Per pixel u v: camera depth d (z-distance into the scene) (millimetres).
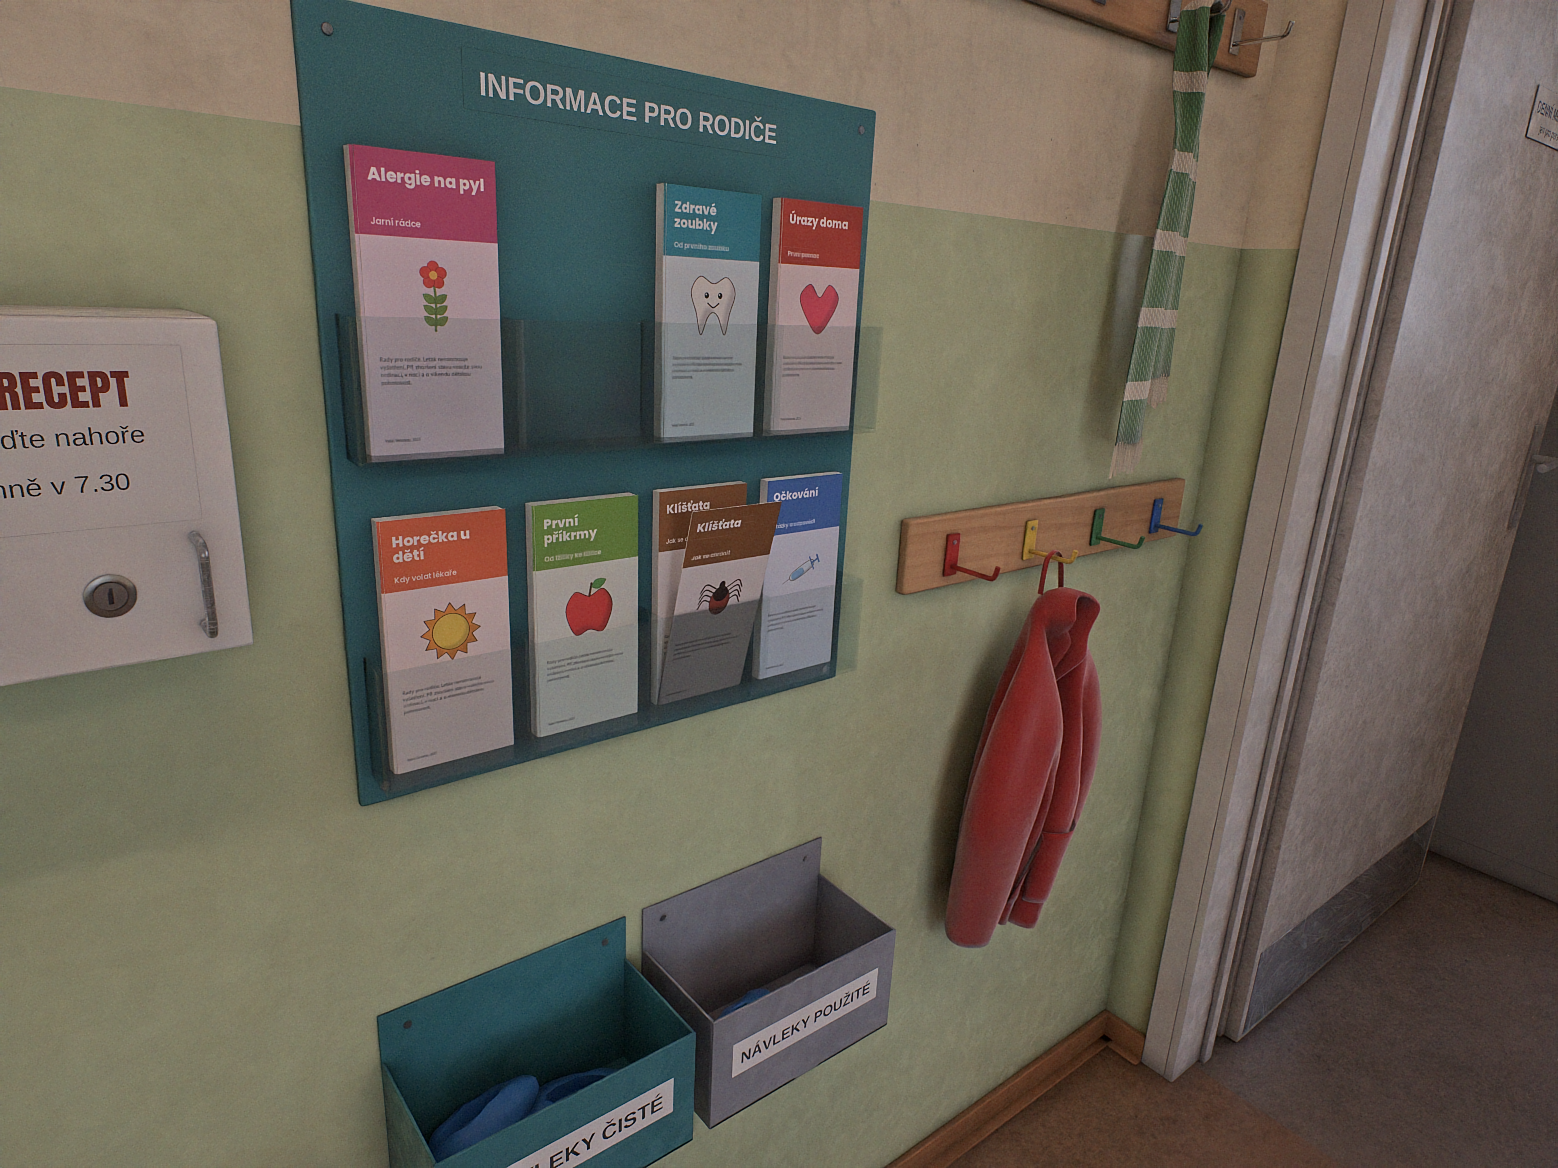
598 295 804
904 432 1084
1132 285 1282
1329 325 1339
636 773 970
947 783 1311
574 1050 1010
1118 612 1476
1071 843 1572
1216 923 1653
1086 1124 1622
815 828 1164
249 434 676
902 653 1181
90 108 579
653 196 812
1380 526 1589
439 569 765
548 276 773
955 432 1137
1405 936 2159
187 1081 766
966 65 1001
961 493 1173
